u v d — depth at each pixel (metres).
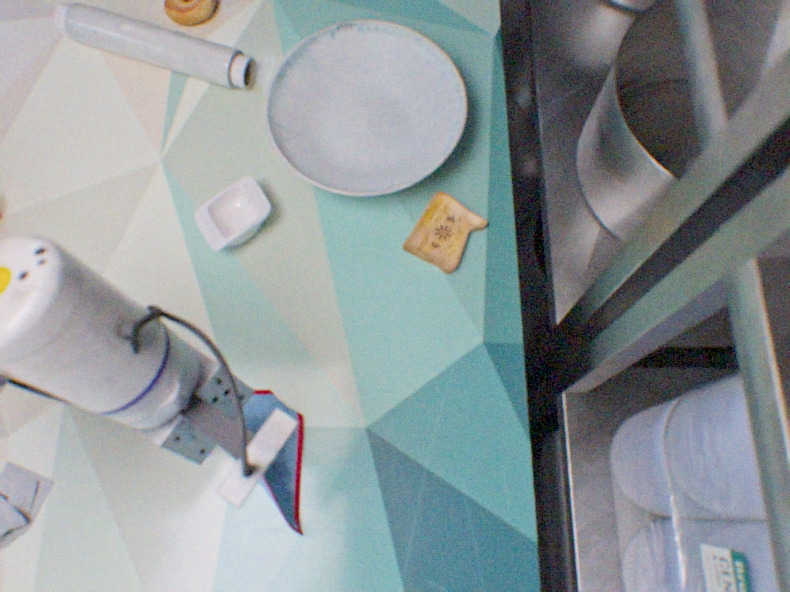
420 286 0.949
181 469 0.871
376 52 1.015
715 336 0.960
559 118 1.085
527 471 0.863
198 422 0.591
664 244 0.574
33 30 1.110
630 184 0.886
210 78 1.032
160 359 0.540
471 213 0.969
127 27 1.031
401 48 1.006
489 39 1.089
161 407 0.559
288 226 0.984
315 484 0.862
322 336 0.927
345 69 1.022
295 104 0.993
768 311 0.412
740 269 0.439
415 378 0.906
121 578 0.828
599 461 0.905
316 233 0.979
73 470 0.873
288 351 0.921
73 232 0.986
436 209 0.979
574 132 1.076
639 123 1.071
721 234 0.463
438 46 0.981
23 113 1.056
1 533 0.821
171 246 0.976
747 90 0.466
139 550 0.839
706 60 0.486
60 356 0.459
